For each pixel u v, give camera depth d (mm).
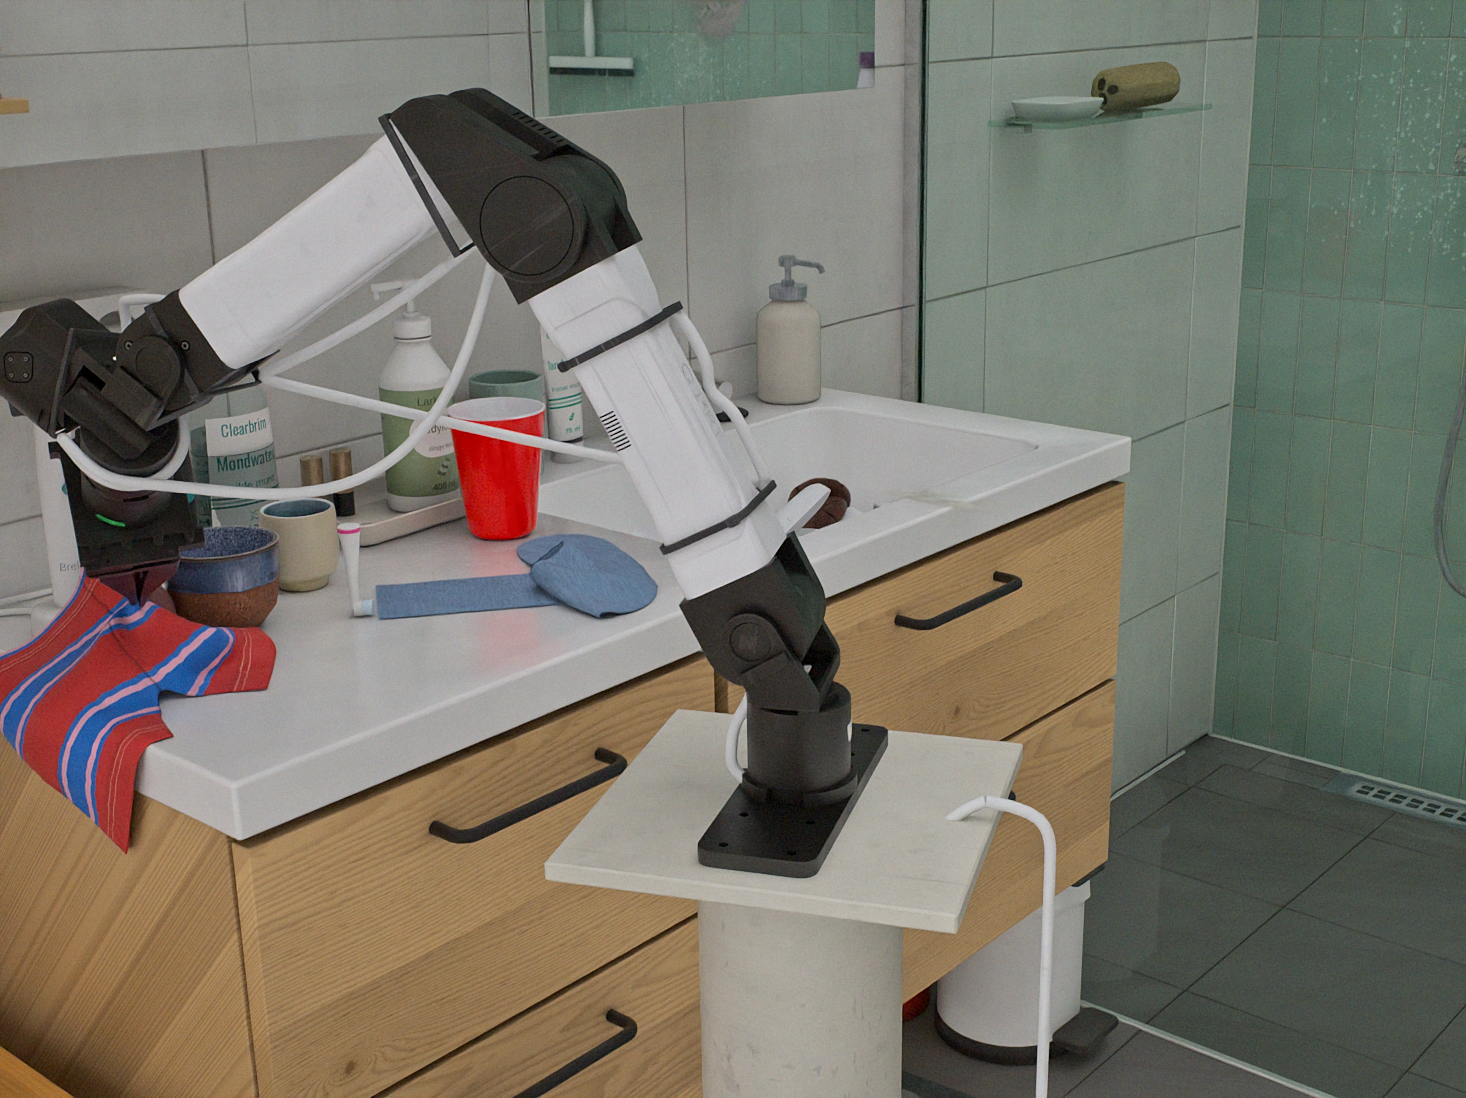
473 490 1585
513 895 1333
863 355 2311
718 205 2052
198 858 1181
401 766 1225
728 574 1045
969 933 1853
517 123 1049
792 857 1017
